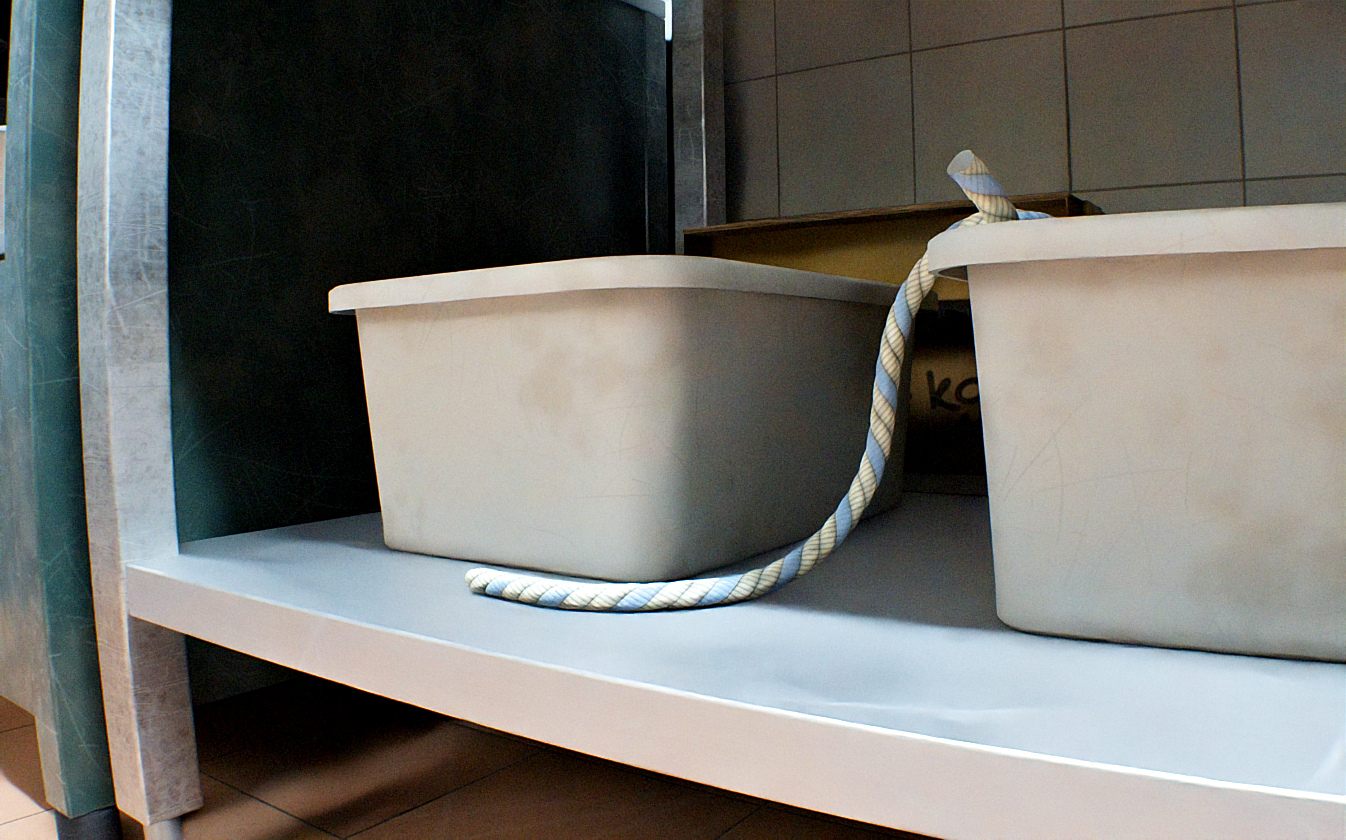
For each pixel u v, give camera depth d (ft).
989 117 3.007
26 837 1.942
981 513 2.195
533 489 1.636
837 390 1.977
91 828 1.881
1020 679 1.045
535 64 3.004
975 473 2.921
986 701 0.982
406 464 1.804
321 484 2.400
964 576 1.563
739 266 1.547
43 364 1.817
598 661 1.153
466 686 1.221
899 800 0.911
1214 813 0.756
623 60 3.366
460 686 1.227
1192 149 2.688
